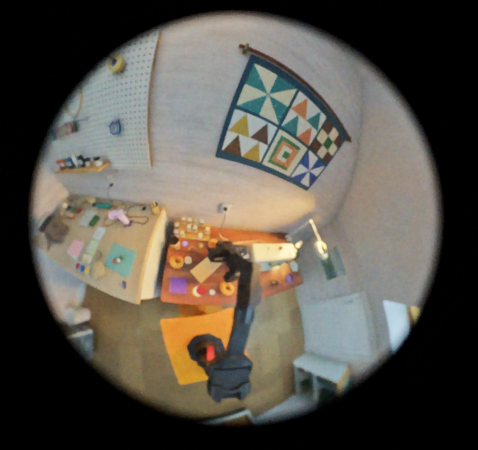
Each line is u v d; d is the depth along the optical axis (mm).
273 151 398
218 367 70
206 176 497
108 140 161
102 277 187
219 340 302
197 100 206
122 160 269
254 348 643
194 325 331
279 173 498
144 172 394
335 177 509
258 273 223
